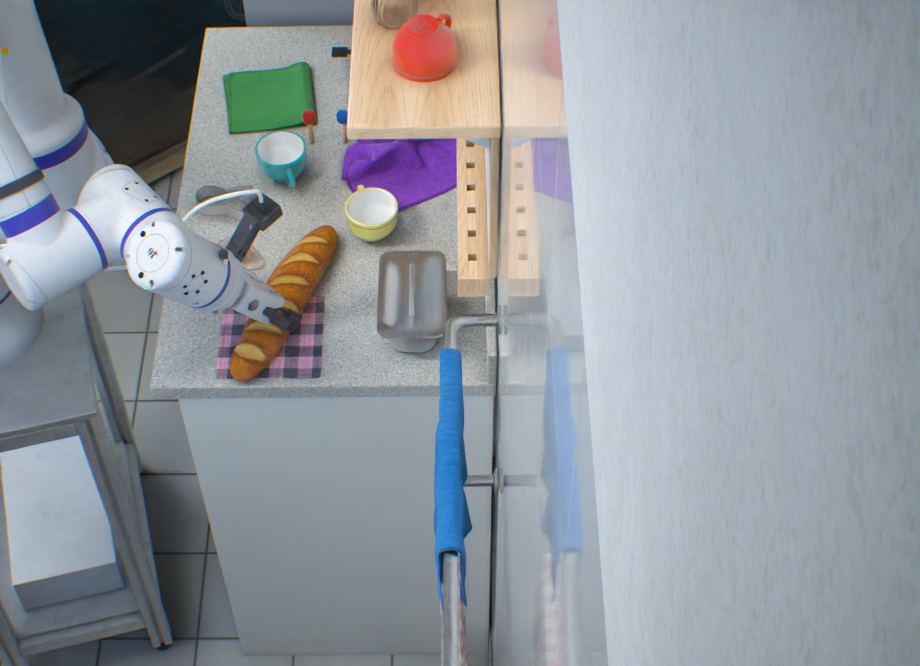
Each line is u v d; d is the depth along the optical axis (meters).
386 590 2.829
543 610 1.097
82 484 2.995
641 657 0.501
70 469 3.017
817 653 0.252
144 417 3.407
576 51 0.747
